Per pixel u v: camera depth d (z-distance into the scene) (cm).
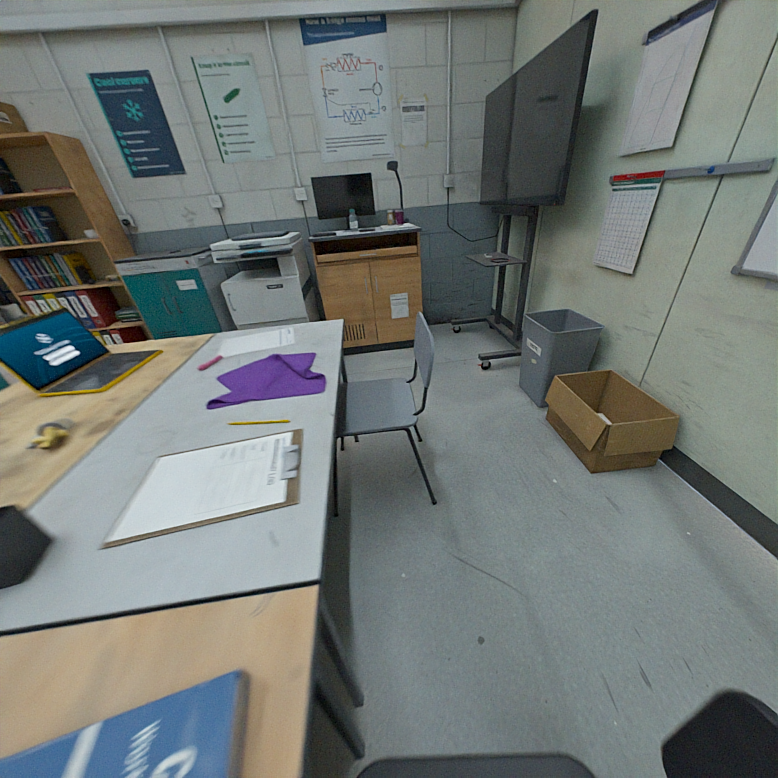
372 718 83.3
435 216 280.6
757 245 102.3
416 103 238.7
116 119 223.7
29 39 200.2
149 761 29.0
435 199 273.7
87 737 30.7
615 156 154.1
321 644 98.3
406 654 94.5
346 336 270.8
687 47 114.8
